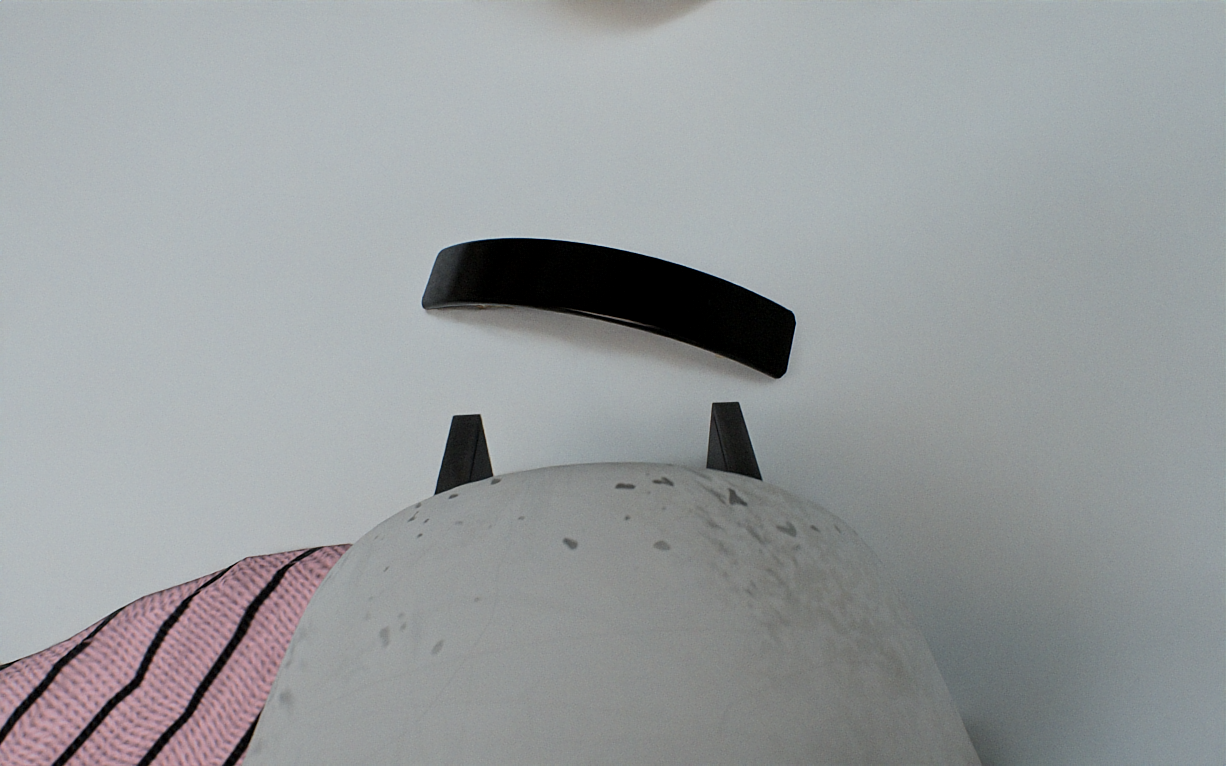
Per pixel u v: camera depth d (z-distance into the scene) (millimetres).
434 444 152
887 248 155
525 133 172
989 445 141
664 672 51
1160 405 140
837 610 60
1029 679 129
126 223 176
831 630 58
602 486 68
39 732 132
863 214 157
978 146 159
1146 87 159
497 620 55
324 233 169
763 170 163
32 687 136
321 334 162
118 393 163
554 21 181
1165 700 126
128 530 153
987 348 146
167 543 152
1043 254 151
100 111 187
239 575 139
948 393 144
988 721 127
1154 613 130
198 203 175
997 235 153
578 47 178
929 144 161
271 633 136
